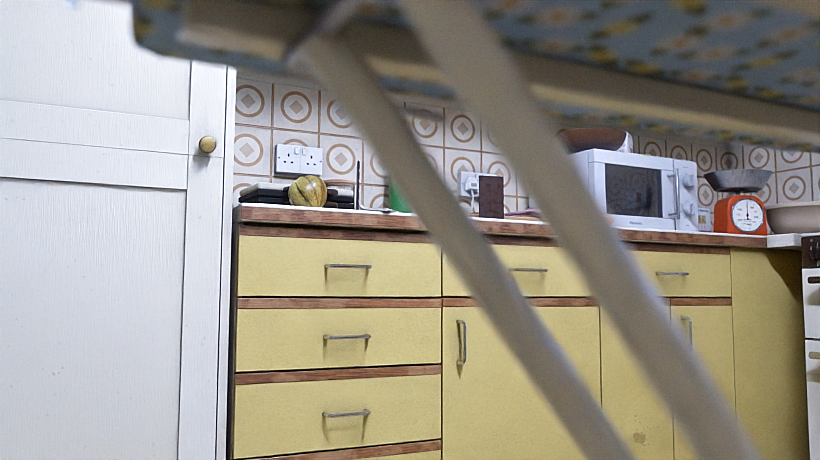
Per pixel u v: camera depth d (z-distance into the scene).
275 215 1.488
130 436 1.370
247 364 1.458
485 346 1.724
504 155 0.267
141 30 0.392
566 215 0.268
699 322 2.067
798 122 0.543
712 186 2.391
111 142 1.392
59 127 1.351
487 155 2.461
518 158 0.263
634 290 0.275
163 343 1.413
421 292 1.656
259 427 1.458
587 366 1.863
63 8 1.379
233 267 1.501
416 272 1.655
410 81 0.491
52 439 1.308
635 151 2.785
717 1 0.354
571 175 0.264
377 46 0.381
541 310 1.810
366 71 0.337
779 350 2.221
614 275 0.273
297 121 2.153
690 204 2.297
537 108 0.262
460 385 1.683
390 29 0.386
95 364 1.353
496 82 0.254
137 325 1.393
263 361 1.473
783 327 2.239
